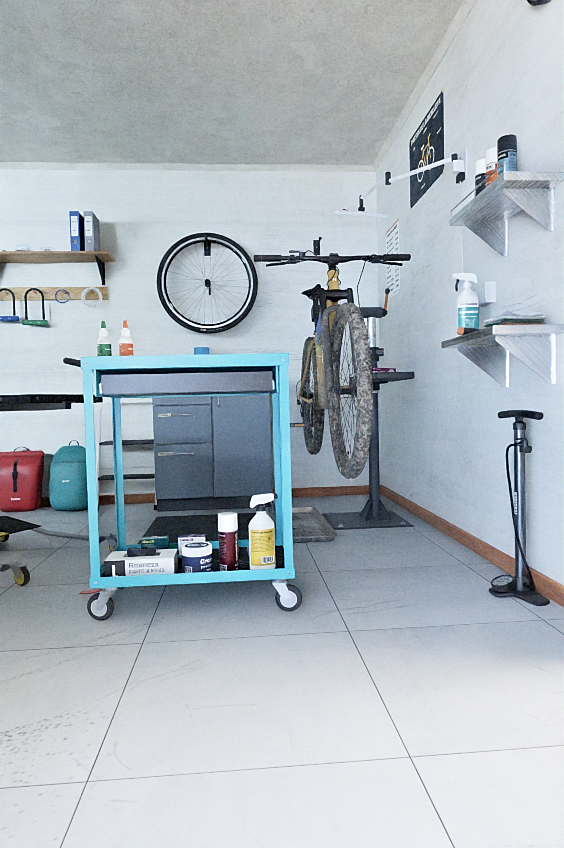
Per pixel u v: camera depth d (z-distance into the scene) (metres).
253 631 1.717
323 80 3.003
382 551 2.596
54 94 3.070
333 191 4.110
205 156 3.880
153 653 1.581
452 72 2.665
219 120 3.396
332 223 4.119
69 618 1.862
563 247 1.808
